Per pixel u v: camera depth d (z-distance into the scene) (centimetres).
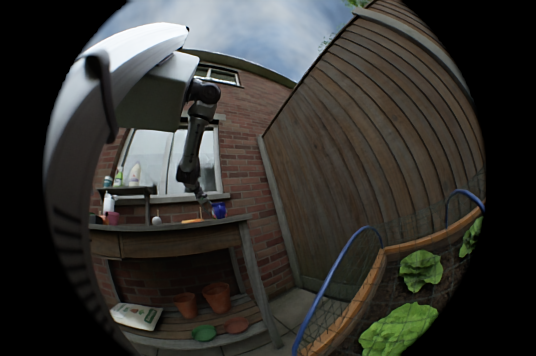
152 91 16.8
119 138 68.8
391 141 38.0
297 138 96.4
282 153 115.8
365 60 36.4
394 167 38.2
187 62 22.6
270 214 119.2
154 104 20.0
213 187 249.2
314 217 84.3
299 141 94.8
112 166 59.0
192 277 63.7
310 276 82.2
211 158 251.3
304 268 89.7
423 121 20.9
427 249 14.2
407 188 32.4
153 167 197.9
